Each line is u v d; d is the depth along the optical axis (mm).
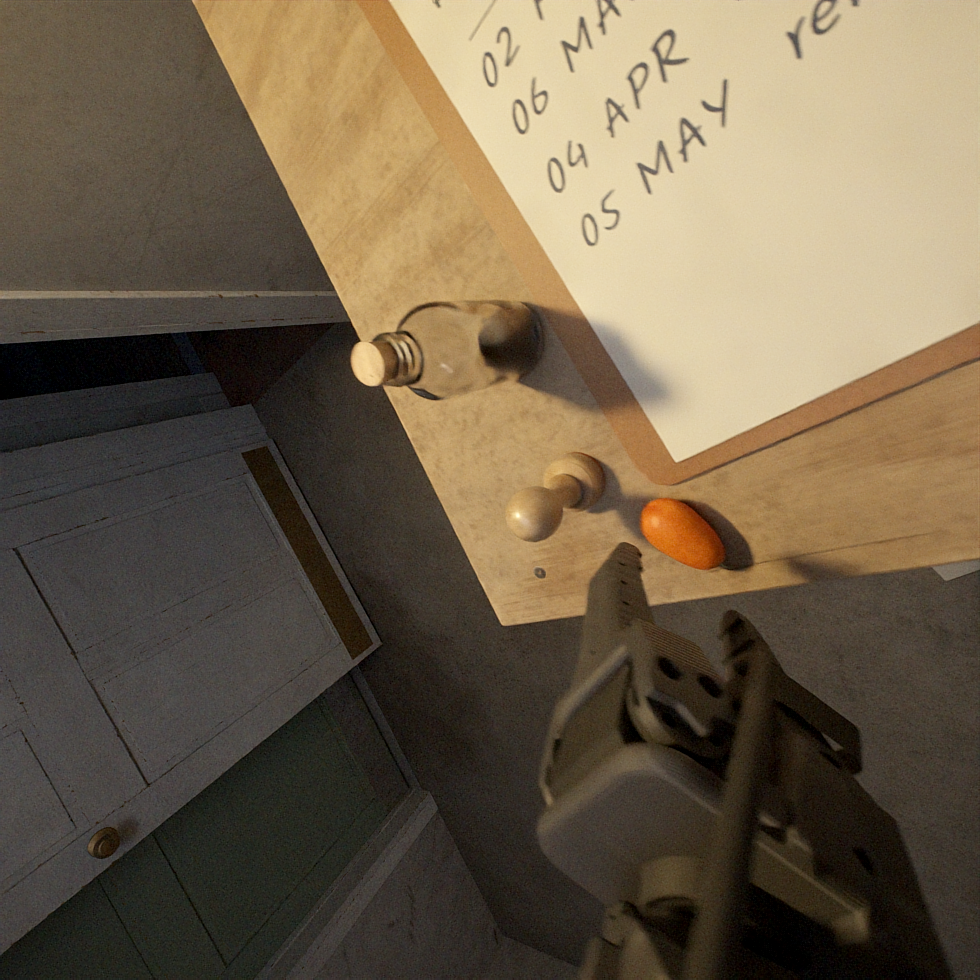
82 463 1506
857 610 970
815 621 1022
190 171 551
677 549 203
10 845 1123
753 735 79
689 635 1199
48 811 1183
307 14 246
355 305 292
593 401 226
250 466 1851
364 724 2207
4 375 3900
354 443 1694
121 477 1570
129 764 1313
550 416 241
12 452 1394
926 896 1077
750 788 70
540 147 199
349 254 282
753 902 78
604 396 219
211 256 712
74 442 1508
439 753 2038
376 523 1771
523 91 196
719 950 54
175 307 774
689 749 86
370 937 1830
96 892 1444
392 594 1858
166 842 1596
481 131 211
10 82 388
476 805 2006
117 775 1289
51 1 352
